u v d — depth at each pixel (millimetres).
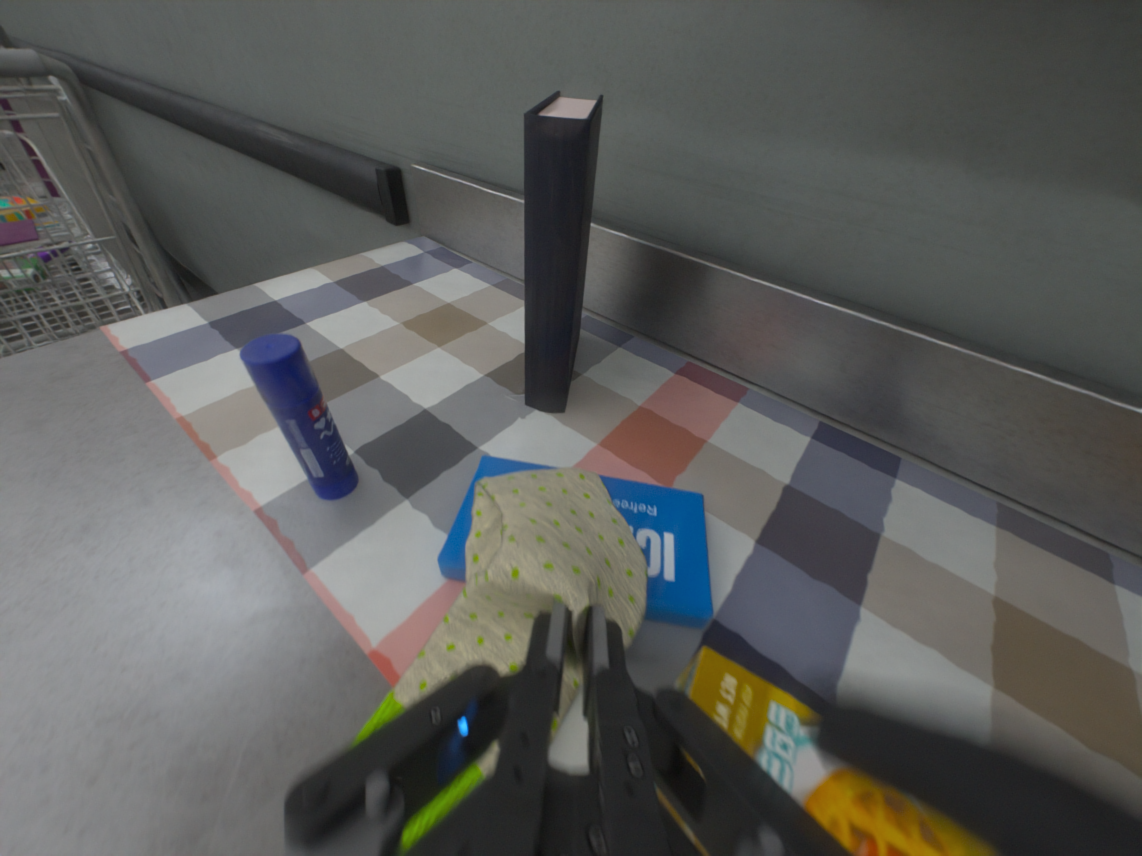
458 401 376
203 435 328
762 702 165
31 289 987
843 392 374
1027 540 304
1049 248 270
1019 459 316
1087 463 292
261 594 243
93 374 373
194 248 1780
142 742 191
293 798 91
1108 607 269
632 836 83
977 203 280
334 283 521
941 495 330
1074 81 233
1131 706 227
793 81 309
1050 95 240
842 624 251
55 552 253
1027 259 279
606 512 246
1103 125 234
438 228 623
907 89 275
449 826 89
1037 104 245
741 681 170
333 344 428
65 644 218
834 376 372
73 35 1378
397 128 606
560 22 392
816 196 335
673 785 122
